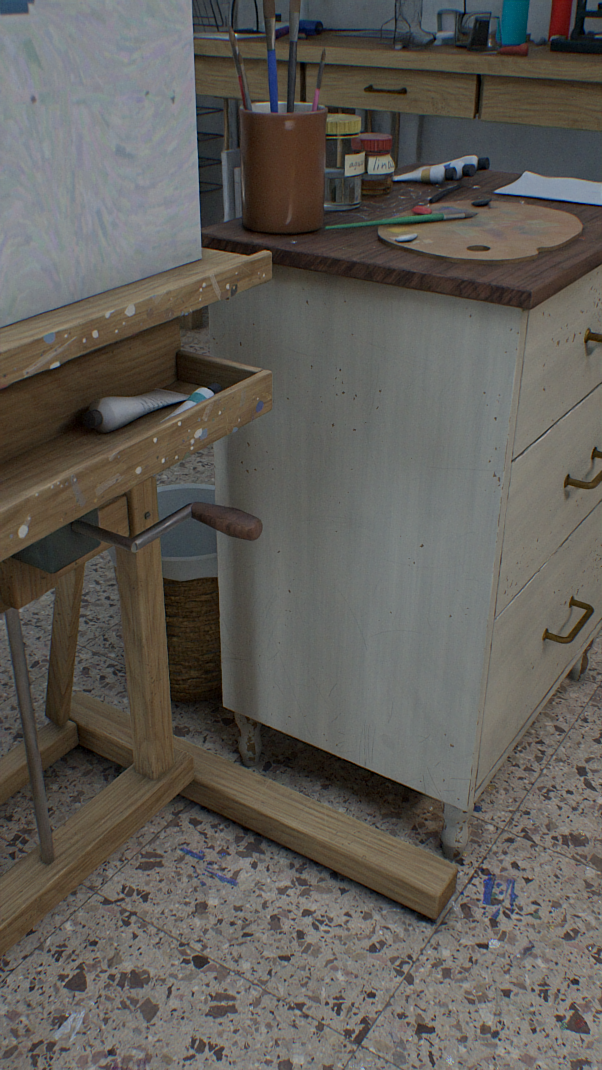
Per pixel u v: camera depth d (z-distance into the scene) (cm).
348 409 121.4
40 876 127.4
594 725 169.4
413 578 126.1
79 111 91.6
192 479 246.7
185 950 130.9
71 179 92.9
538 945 131.9
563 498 135.1
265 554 138.1
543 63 248.6
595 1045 119.9
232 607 145.7
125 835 137.5
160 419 108.7
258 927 134.1
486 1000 125.0
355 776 158.6
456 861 144.0
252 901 137.7
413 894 133.4
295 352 122.3
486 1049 119.4
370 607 131.7
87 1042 119.9
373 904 137.4
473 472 115.5
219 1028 121.5
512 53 257.1
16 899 124.3
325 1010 123.7
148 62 97.0
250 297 122.7
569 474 134.1
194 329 343.5
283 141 115.2
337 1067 117.4
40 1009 123.5
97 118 93.5
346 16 334.6
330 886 140.0
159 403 109.5
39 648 187.0
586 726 169.2
